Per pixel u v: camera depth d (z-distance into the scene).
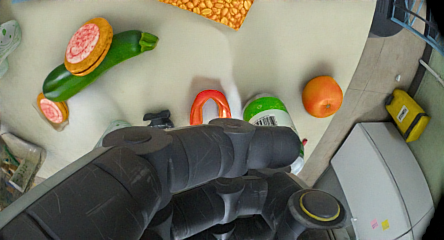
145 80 0.249
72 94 0.210
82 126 0.310
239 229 0.094
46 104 0.254
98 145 0.247
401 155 0.981
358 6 0.167
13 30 0.151
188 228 0.067
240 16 0.181
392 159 0.965
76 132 0.322
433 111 0.749
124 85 0.253
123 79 0.247
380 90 1.106
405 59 0.888
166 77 0.247
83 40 0.170
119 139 0.053
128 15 0.188
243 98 0.272
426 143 0.824
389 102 1.129
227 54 0.226
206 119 0.299
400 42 0.809
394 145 1.071
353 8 0.170
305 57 0.225
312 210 0.060
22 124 0.309
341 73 0.238
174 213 0.066
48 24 0.177
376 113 1.272
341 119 1.314
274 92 0.264
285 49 0.219
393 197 0.765
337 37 0.201
